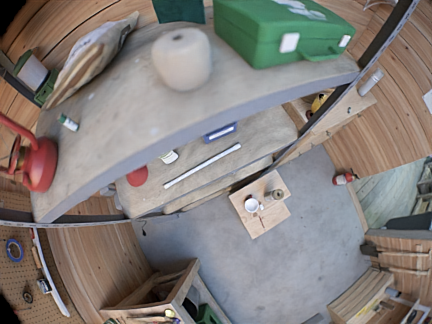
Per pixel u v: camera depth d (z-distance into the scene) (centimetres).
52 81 17.0
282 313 114.2
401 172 157.9
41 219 14.1
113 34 15.2
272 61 19.8
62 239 51.0
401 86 49.8
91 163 17.0
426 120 39.5
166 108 19.1
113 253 92.3
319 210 146.1
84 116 19.3
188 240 138.6
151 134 18.1
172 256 133.6
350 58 24.3
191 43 13.3
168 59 13.9
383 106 72.3
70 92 15.7
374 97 74.9
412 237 63.7
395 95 57.9
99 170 16.8
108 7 16.6
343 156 139.2
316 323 94.6
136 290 83.4
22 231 22.1
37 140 12.9
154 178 59.2
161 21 26.2
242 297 122.1
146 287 92.6
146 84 20.5
